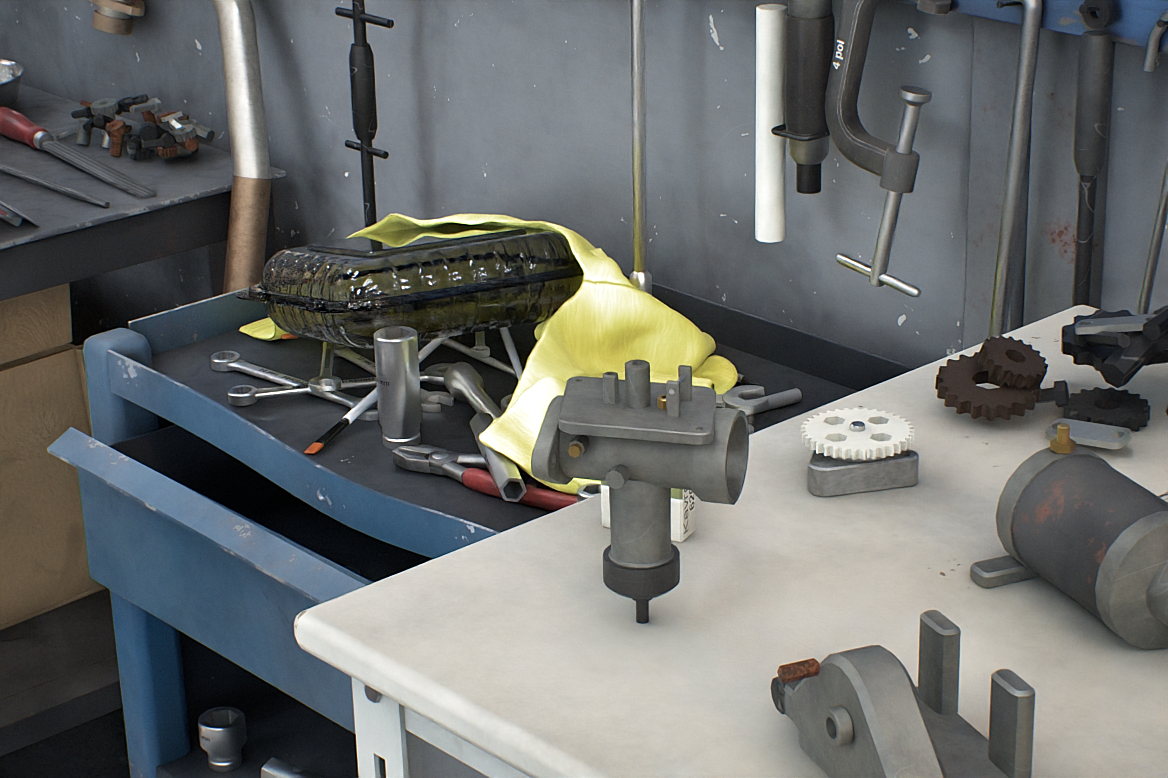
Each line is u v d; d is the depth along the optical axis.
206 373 1.876
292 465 1.684
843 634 1.083
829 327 1.862
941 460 1.263
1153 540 1.037
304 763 1.981
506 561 1.164
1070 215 1.621
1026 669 1.048
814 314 1.871
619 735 1.004
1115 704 1.017
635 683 1.046
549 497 1.610
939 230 1.750
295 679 1.682
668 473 1.052
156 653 1.951
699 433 1.029
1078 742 0.988
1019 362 1.318
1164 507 1.058
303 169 2.351
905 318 1.799
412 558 1.882
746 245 1.908
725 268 1.933
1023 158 1.593
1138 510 1.055
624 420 1.044
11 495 2.438
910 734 0.915
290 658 1.680
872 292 1.818
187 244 2.274
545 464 1.051
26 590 2.476
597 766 0.981
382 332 1.706
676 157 1.942
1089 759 0.976
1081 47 1.517
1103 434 1.266
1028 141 1.640
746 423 1.068
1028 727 0.924
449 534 1.561
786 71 1.692
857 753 0.929
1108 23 1.507
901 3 1.720
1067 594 1.092
